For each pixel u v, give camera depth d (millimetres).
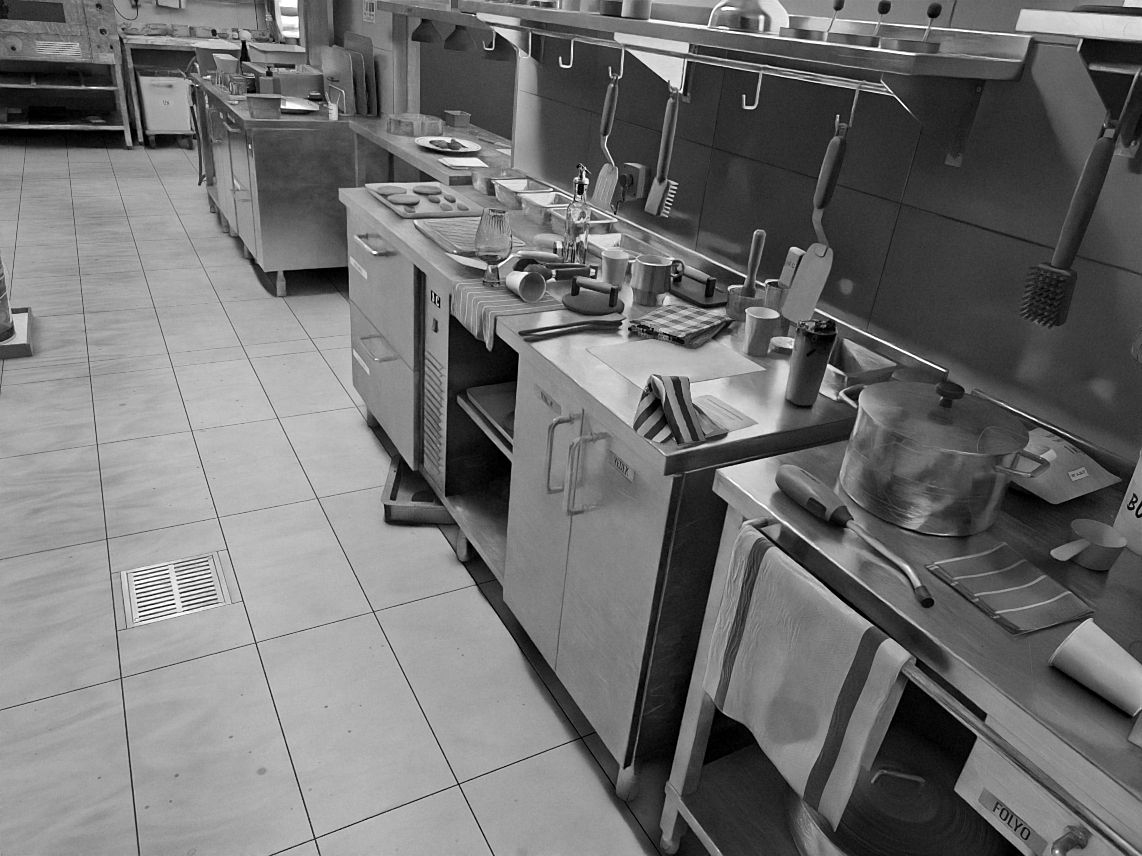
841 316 1781
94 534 2401
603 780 1791
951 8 1454
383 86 4158
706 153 2084
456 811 1693
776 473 1217
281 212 4068
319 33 4673
